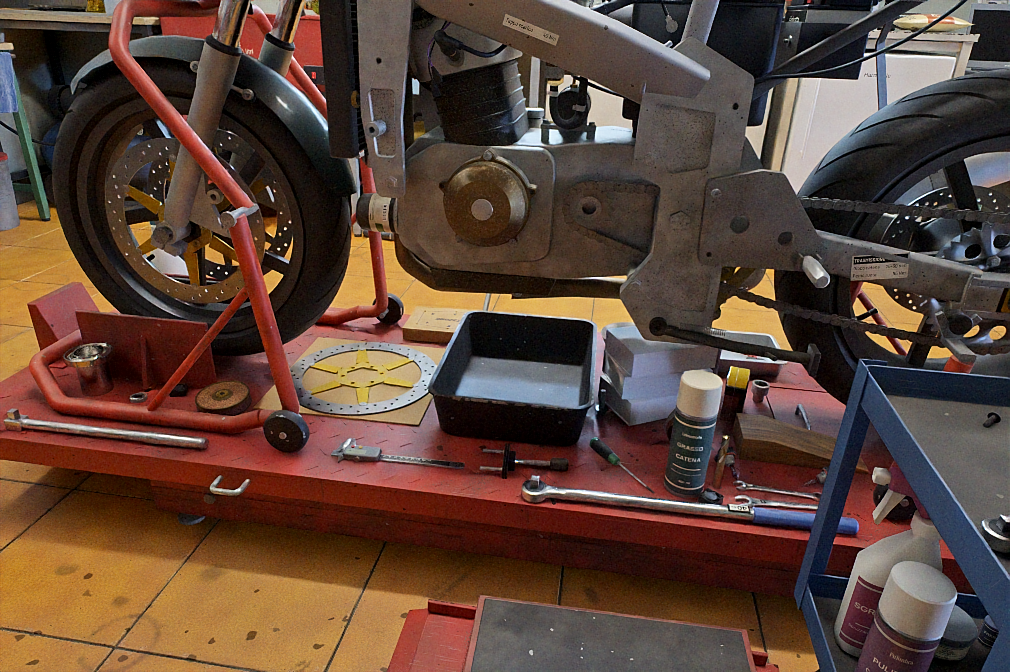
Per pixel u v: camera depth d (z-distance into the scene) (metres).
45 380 1.312
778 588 1.173
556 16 0.933
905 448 0.706
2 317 2.160
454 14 0.975
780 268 1.049
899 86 2.467
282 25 1.270
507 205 1.074
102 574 1.205
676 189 1.037
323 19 1.025
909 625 0.734
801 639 1.125
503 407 1.217
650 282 1.104
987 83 1.018
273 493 1.176
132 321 1.353
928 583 0.738
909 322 2.360
